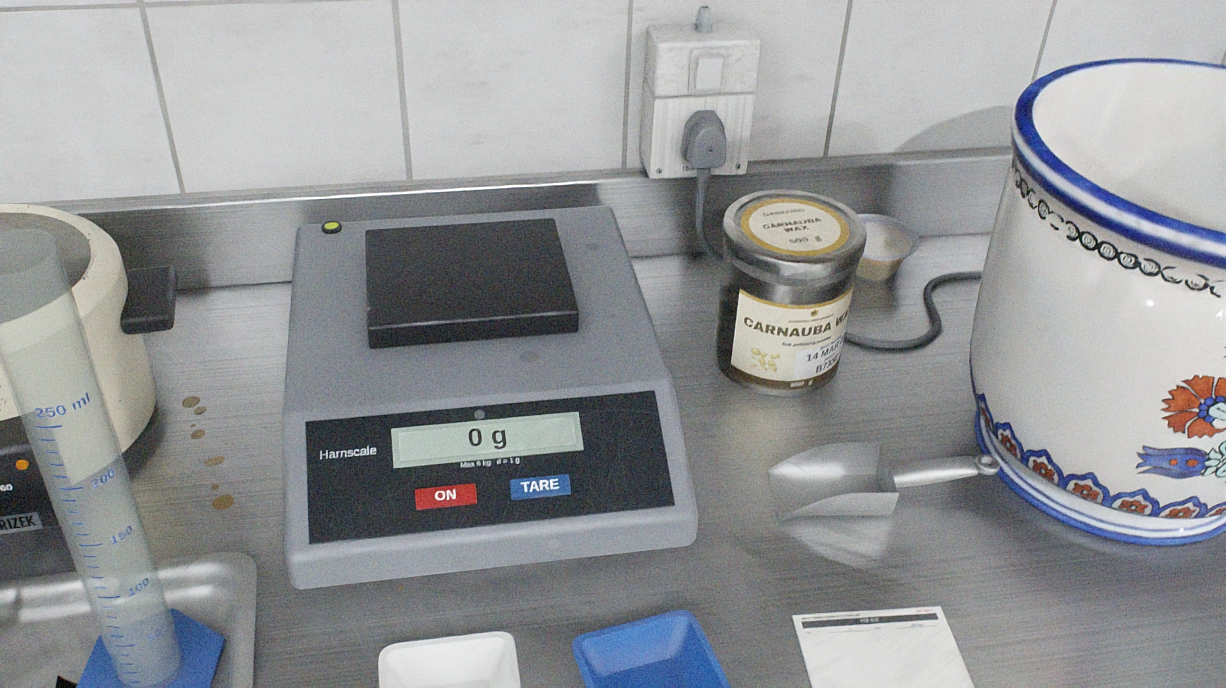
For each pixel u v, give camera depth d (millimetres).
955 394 981
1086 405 776
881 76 1077
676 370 995
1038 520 865
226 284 1070
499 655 733
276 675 733
